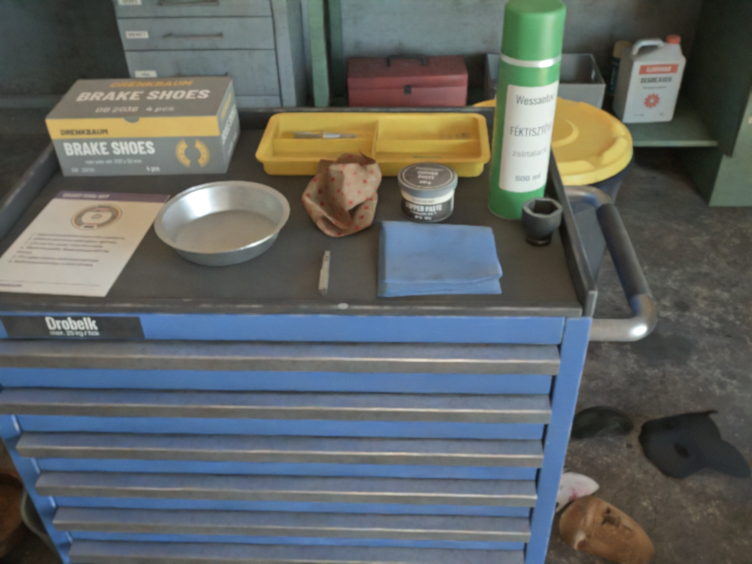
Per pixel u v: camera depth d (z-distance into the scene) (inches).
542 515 37.09
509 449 33.54
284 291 30.87
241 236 33.29
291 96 95.79
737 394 76.18
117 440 34.56
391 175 38.27
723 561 61.31
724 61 100.22
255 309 29.75
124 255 33.23
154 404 32.33
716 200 104.66
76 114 37.51
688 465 68.01
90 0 115.30
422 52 117.93
